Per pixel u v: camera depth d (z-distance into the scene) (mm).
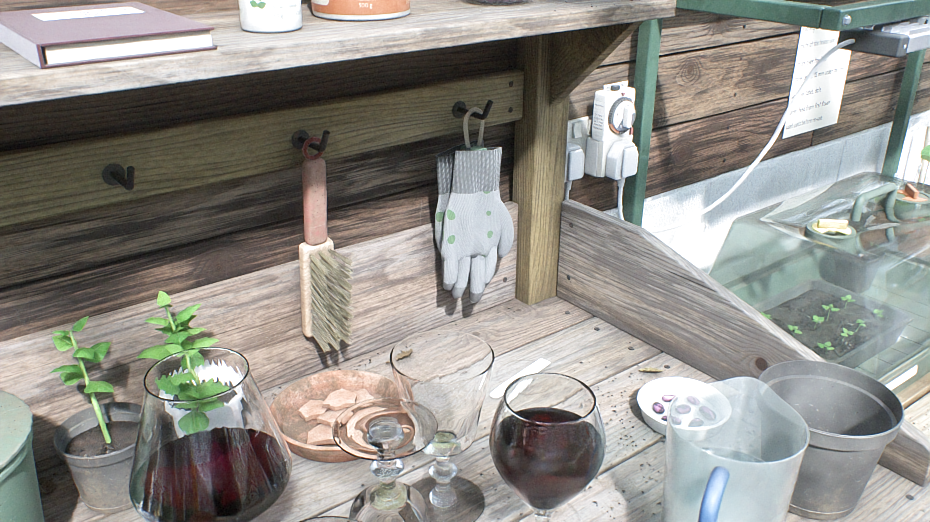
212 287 922
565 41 1046
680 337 1064
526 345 1109
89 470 775
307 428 926
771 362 962
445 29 761
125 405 845
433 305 1131
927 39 1068
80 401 866
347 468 876
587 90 1224
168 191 846
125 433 821
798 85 1564
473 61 1077
